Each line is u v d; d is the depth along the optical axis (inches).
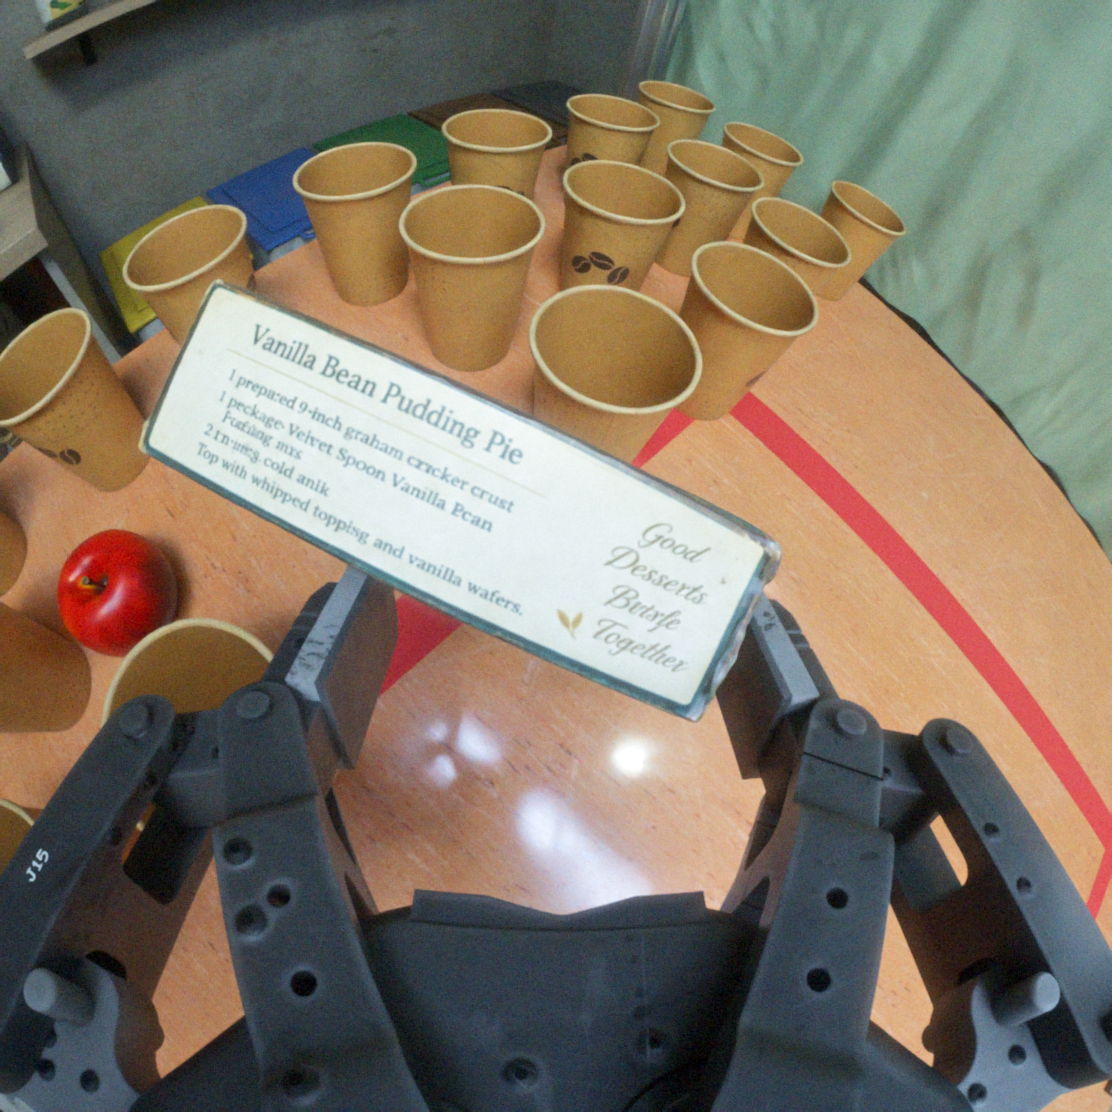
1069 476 17.30
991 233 14.35
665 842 10.13
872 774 2.22
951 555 14.52
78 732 8.69
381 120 42.10
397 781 9.89
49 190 23.83
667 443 14.22
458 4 37.17
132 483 11.35
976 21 8.42
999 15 7.69
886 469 15.41
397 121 41.86
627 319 10.83
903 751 2.55
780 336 10.61
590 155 15.43
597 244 12.59
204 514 11.41
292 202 34.30
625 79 18.86
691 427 14.61
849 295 19.33
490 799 10.04
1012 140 10.87
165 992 6.73
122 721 2.05
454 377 14.08
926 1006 8.60
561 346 11.27
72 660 8.65
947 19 9.23
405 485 2.91
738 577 3.18
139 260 9.44
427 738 10.35
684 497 3.06
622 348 11.56
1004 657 13.34
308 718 2.61
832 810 2.05
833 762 2.30
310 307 14.50
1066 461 17.18
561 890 9.45
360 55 36.21
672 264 17.09
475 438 2.92
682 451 14.21
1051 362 15.33
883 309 19.51
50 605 9.64
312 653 2.86
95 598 7.86
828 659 12.40
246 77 30.26
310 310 14.44
